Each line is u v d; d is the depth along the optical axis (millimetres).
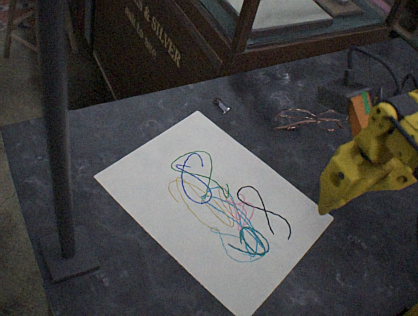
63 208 407
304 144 708
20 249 1226
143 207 570
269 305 492
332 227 592
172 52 1103
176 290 491
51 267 472
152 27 1191
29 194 553
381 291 522
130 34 1366
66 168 368
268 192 623
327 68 881
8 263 1184
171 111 715
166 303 476
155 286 490
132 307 466
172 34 1084
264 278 519
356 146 416
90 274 487
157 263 513
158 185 601
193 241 544
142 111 704
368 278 536
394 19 1034
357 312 496
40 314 1091
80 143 633
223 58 884
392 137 344
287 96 792
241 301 491
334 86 448
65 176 374
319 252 558
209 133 692
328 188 415
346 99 424
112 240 526
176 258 522
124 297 473
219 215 580
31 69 1822
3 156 1467
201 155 655
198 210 581
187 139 674
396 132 339
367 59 935
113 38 1537
